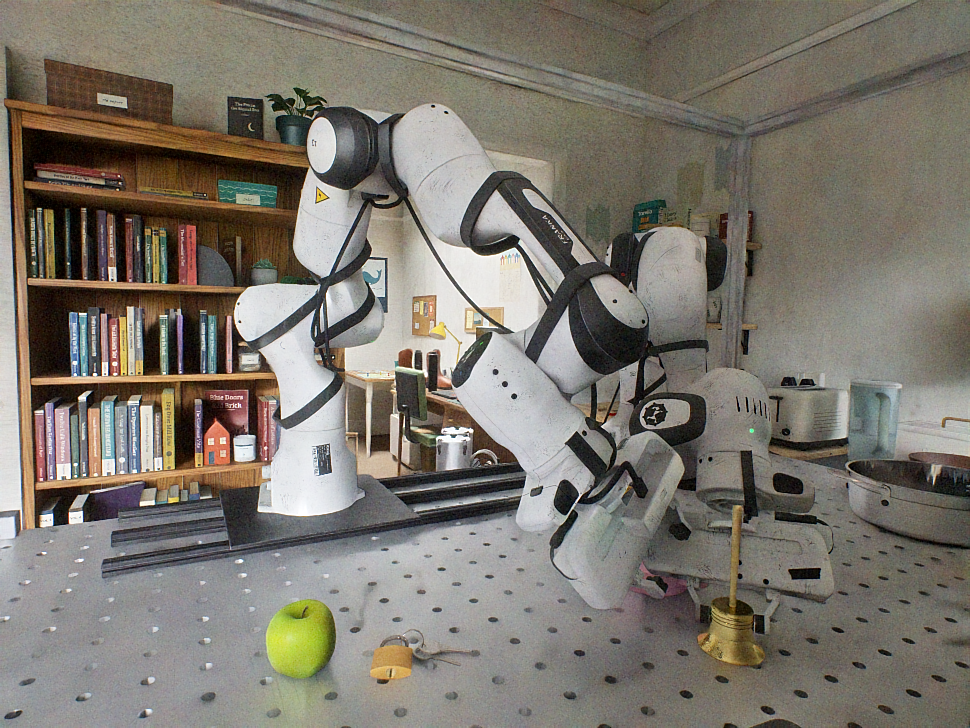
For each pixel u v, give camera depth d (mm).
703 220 2323
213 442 1756
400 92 2258
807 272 2131
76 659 576
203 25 1917
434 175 660
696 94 2566
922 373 1802
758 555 636
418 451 4667
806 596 613
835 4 2027
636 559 568
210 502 1016
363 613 679
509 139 2490
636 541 577
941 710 528
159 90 1621
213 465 1752
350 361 5887
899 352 1859
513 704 523
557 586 759
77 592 714
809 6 2111
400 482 1195
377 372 5588
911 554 895
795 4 2158
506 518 1018
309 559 827
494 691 541
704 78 2539
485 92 2437
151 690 531
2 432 1644
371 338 1012
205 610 677
